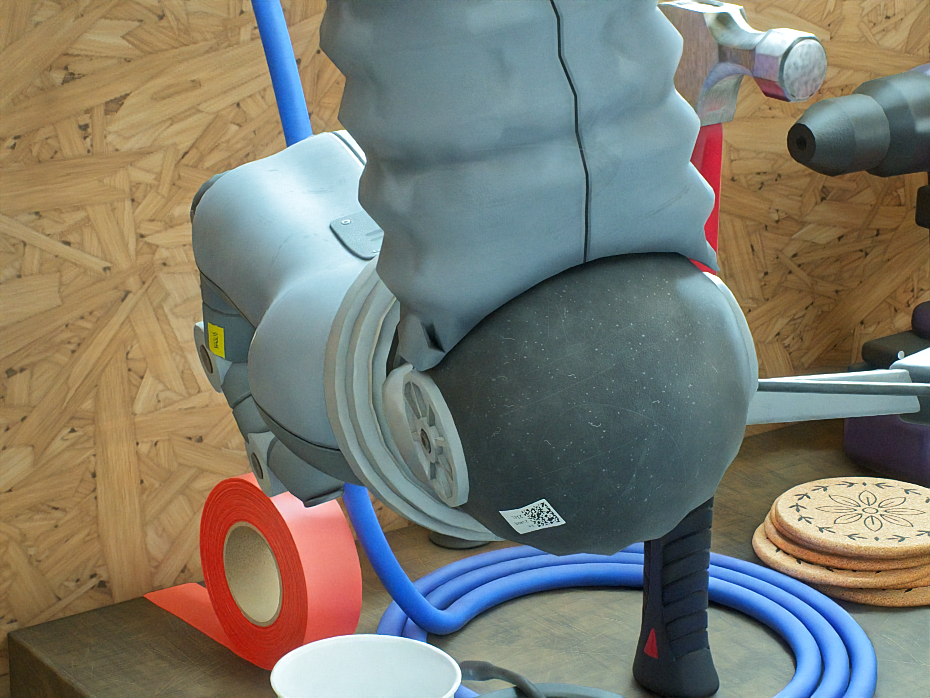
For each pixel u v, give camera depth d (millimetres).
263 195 759
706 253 575
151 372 1203
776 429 1475
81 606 1215
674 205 555
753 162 1409
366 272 647
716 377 559
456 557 1283
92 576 1214
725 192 1402
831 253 1467
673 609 1113
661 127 544
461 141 529
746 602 1210
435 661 1081
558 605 1225
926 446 1361
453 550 1292
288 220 741
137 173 1169
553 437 547
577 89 525
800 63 991
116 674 1146
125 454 1207
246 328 826
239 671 1150
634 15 536
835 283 1476
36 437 1174
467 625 1202
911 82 1308
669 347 552
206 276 769
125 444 1205
